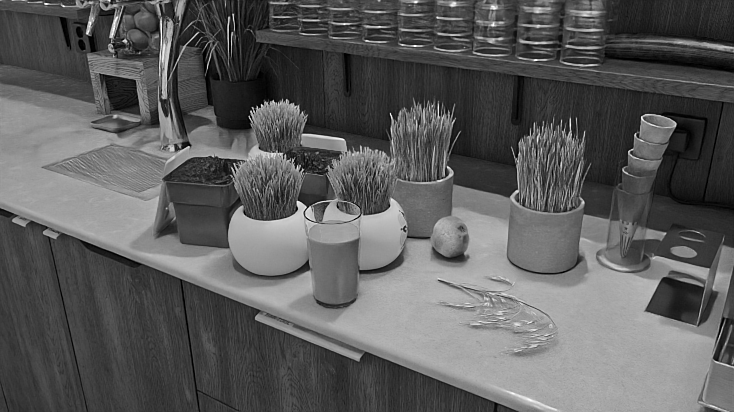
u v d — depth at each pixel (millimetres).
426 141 1236
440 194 1240
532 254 1135
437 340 978
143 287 1298
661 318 1021
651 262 1177
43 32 2466
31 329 1638
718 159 1351
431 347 963
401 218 1155
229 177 1218
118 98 2075
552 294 1086
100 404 1570
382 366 1010
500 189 1477
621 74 1121
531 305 1058
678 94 1083
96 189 1505
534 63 1198
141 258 1228
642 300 1067
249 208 1132
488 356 942
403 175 1249
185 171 1256
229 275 1154
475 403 933
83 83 2381
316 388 1113
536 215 1106
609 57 1235
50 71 2525
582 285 1110
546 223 1105
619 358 935
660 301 1061
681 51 1146
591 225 1311
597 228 1299
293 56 1860
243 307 1147
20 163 1660
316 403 1127
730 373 781
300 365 1116
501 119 1581
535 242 1125
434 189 1230
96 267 1370
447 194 1254
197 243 1253
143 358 1390
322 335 1040
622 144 1446
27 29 2515
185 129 1729
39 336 1626
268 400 1199
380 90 1741
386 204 1148
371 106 1773
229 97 1827
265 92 1889
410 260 1194
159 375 1378
